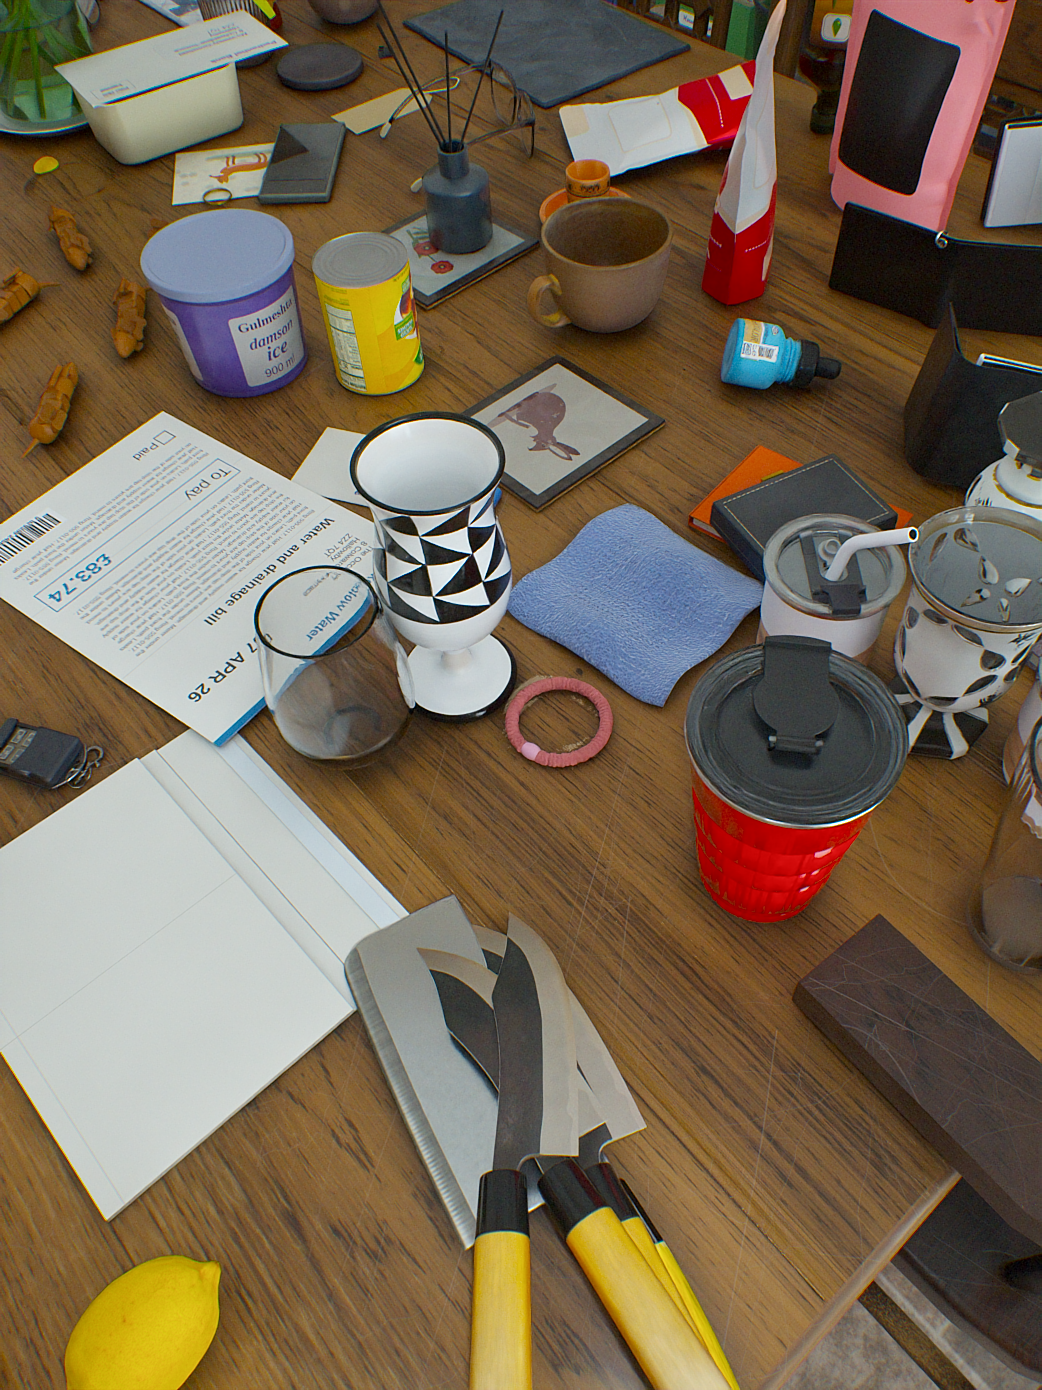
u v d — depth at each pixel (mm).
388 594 616
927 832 641
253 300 847
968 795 655
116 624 766
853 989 544
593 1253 462
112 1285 475
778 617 656
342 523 814
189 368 945
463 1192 524
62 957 612
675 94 1113
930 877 624
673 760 679
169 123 1145
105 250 1064
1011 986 583
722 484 811
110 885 638
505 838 651
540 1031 552
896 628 735
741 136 848
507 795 669
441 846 650
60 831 662
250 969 603
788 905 586
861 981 546
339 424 890
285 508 829
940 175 969
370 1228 526
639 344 938
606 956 603
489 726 701
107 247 1067
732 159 876
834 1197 524
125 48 1175
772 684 530
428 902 627
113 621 768
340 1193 536
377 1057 570
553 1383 485
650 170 1111
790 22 1233
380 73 1268
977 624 559
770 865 537
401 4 1379
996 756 671
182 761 693
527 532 806
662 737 690
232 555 801
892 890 619
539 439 860
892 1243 514
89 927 623
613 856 641
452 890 630
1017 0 1050
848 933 605
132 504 841
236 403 913
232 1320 505
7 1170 550
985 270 883
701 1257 512
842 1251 511
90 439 892
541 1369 488
